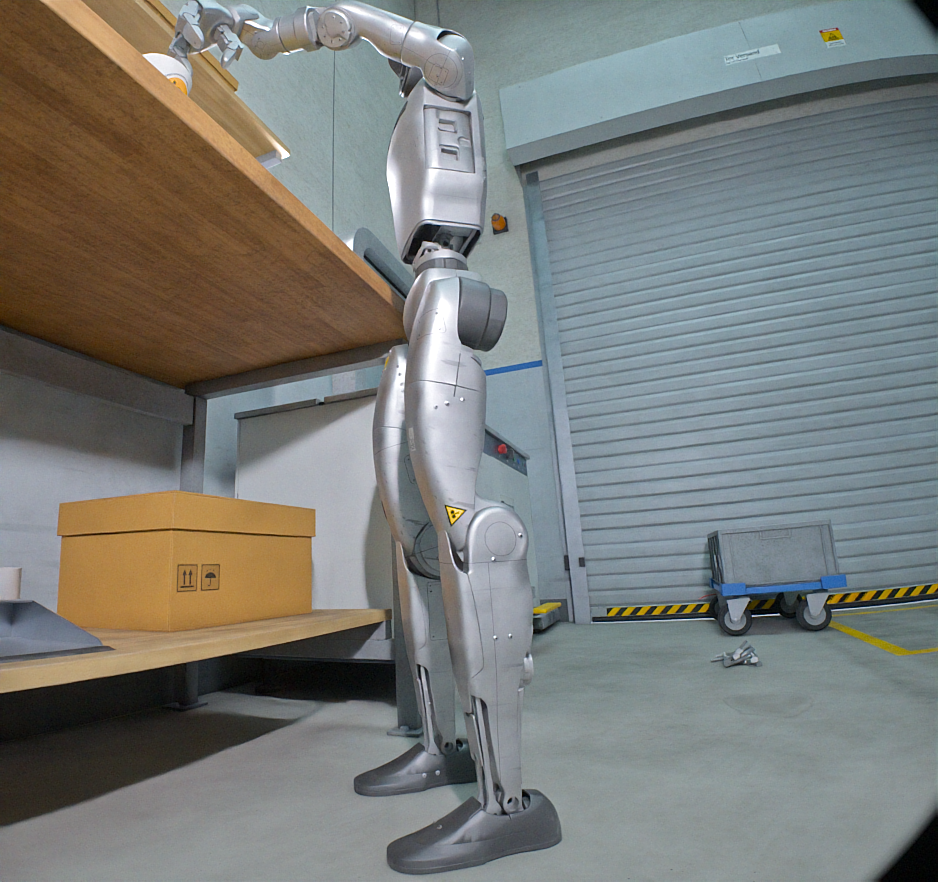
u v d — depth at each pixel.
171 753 0.968
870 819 0.525
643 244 3.192
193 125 0.644
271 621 0.992
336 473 1.504
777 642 1.771
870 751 0.729
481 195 0.875
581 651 1.967
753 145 3.054
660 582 2.729
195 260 0.930
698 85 2.873
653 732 0.981
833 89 2.938
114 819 0.674
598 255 3.287
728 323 2.889
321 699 1.410
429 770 0.798
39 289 0.981
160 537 0.879
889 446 2.443
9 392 1.111
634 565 2.795
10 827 0.612
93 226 0.814
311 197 2.411
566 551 3.031
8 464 1.089
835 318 2.675
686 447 2.844
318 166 2.508
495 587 0.646
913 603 2.246
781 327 2.776
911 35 2.425
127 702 1.254
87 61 0.533
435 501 0.670
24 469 1.121
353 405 1.529
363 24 0.835
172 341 1.248
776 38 2.742
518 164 3.408
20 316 1.077
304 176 2.379
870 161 2.759
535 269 3.462
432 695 0.837
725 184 3.078
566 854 0.571
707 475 2.765
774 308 2.809
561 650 2.019
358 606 1.394
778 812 0.600
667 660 1.667
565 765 0.854
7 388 1.108
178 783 0.819
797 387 2.684
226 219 0.825
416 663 0.841
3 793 0.722
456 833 0.576
